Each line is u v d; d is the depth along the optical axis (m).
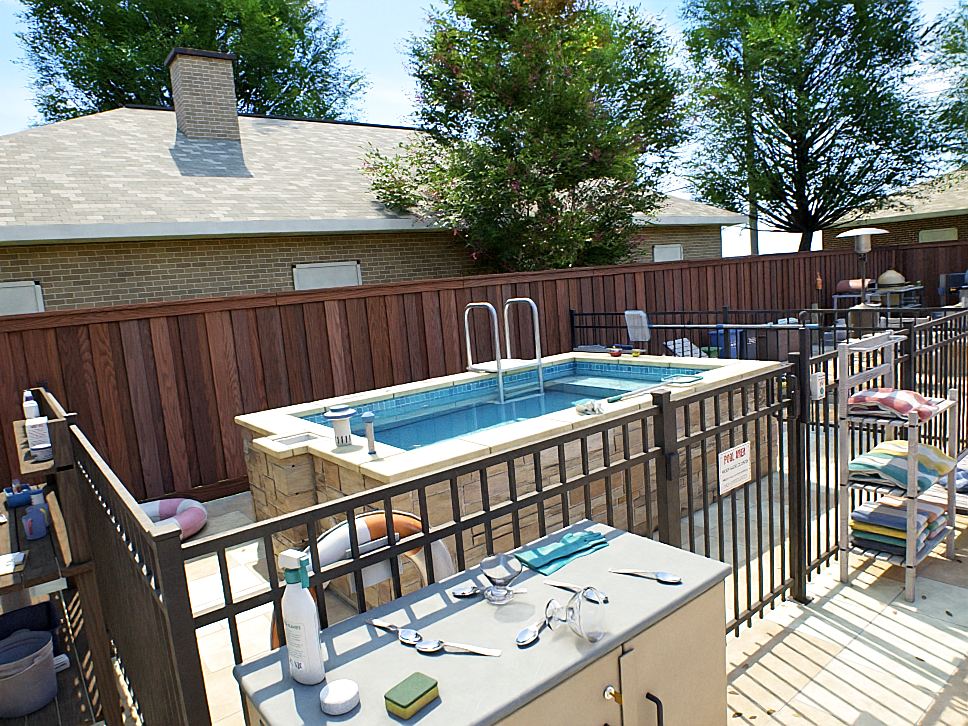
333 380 6.491
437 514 3.166
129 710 2.796
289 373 6.200
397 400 5.346
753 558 3.772
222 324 5.804
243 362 5.920
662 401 2.413
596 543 1.909
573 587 1.652
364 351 6.708
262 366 6.051
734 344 10.165
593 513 3.888
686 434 2.562
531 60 10.094
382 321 6.821
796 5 16.608
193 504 5.088
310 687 1.337
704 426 2.624
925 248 15.018
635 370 6.011
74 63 18.770
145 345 5.412
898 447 3.528
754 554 3.820
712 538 4.099
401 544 1.742
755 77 16.154
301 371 6.276
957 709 2.356
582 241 9.974
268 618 3.552
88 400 5.168
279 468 3.709
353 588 1.686
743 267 11.174
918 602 3.117
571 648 1.402
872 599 3.190
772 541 3.035
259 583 4.006
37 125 19.861
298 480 3.704
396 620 1.586
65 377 5.042
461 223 10.288
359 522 1.737
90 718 2.286
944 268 14.756
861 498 3.679
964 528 3.879
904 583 3.310
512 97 9.477
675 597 1.580
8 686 2.286
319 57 19.947
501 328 7.843
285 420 4.483
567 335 8.554
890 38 15.987
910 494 3.060
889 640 2.836
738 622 2.871
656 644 1.545
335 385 6.504
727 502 4.690
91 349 5.165
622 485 4.050
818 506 3.335
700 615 1.658
